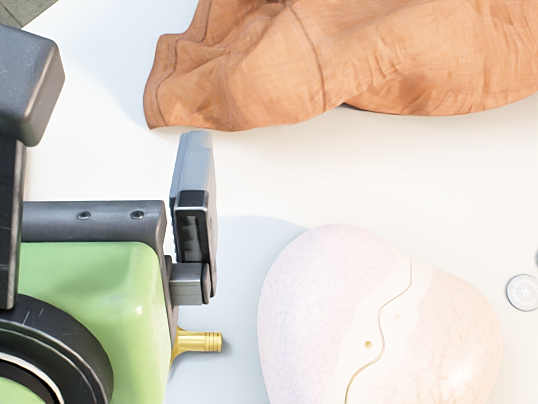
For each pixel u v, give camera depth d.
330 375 0.561
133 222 0.327
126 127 0.670
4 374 0.288
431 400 0.563
